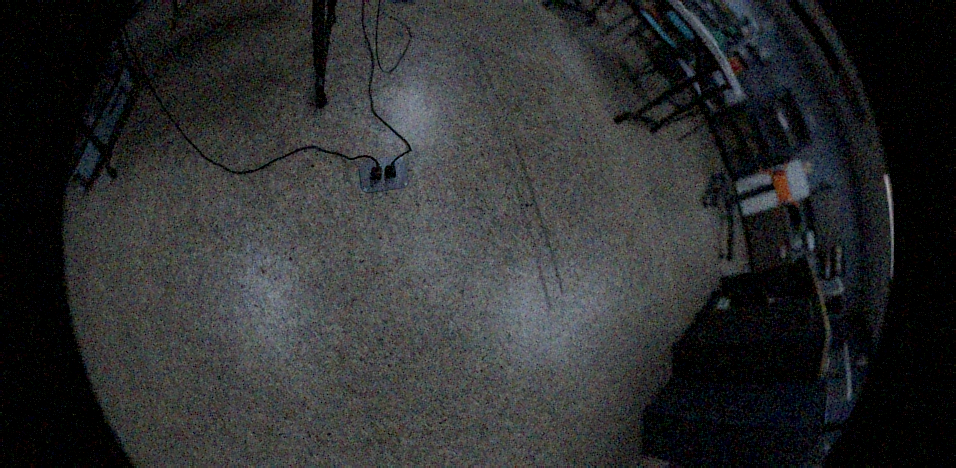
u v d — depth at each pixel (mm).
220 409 327
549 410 708
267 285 482
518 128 886
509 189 810
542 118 954
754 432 343
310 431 433
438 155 735
